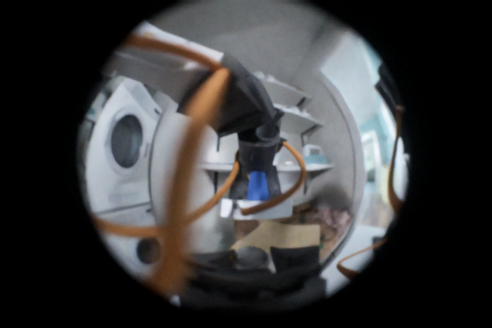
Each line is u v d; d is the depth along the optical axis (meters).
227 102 0.072
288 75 0.747
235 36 0.220
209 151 0.569
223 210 0.097
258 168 0.127
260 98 0.071
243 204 0.100
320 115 0.505
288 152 0.643
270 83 0.515
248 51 0.465
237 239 0.265
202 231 0.432
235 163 0.124
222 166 0.308
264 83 0.524
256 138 0.105
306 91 0.595
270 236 0.272
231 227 0.476
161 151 0.511
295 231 0.261
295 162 0.635
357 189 0.125
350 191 0.187
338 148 0.356
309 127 0.557
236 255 0.052
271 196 0.169
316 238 0.134
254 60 0.605
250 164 0.125
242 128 0.103
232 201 0.103
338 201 0.267
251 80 0.063
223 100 0.072
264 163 0.120
